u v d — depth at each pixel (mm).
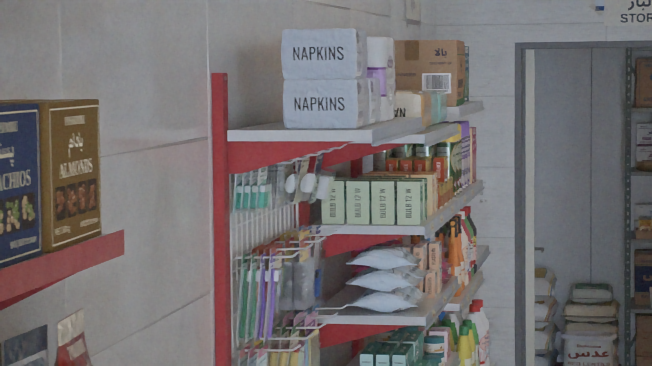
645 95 9507
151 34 3017
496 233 7519
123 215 2854
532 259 7707
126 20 2868
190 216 3293
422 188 4391
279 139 3452
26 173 1939
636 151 9697
